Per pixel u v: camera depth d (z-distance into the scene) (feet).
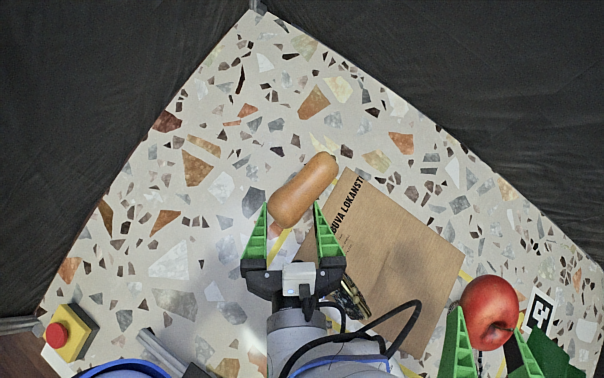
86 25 1.057
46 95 1.051
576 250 1.974
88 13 1.035
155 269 1.699
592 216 1.673
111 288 1.641
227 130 1.952
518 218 1.990
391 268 1.812
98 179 1.659
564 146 1.491
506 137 1.760
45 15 0.863
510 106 1.577
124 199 1.781
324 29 2.062
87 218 4.468
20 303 1.382
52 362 1.483
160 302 1.655
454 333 0.793
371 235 1.853
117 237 1.720
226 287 1.716
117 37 1.259
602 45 0.952
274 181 1.897
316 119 2.025
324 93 2.080
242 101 2.012
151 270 1.695
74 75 1.148
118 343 1.565
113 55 1.294
